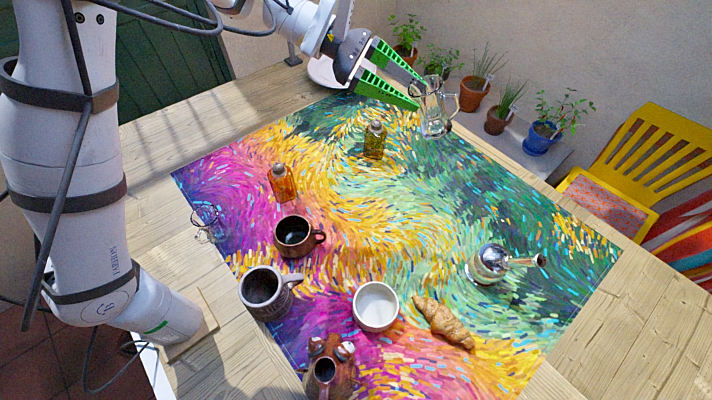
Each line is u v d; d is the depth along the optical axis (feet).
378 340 2.168
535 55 5.053
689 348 2.187
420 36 6.004
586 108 4.917
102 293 1.250
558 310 2.317
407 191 2.933
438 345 2.158
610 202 4.576
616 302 2.365
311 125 3.435
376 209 2.806
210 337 2.158
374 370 2.060
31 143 0.844
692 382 2.064
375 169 3.083
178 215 2.725
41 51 0.734
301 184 2.953
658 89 4.127
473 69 6.054
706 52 3.619
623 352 2.162
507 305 2.330
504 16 5.081
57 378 4.524
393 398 1.972
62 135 0.864
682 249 4.488
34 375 4.539
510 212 2.820
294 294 2.342
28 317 0.772
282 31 1.595
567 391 2.018
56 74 0.778
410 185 2.976
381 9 6.412
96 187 1.011
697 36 3.603
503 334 2.210
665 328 2.262
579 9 4.290
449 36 6.051
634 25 3.958
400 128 3.440
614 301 2.369
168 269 2.437
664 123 4.020
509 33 5.170
